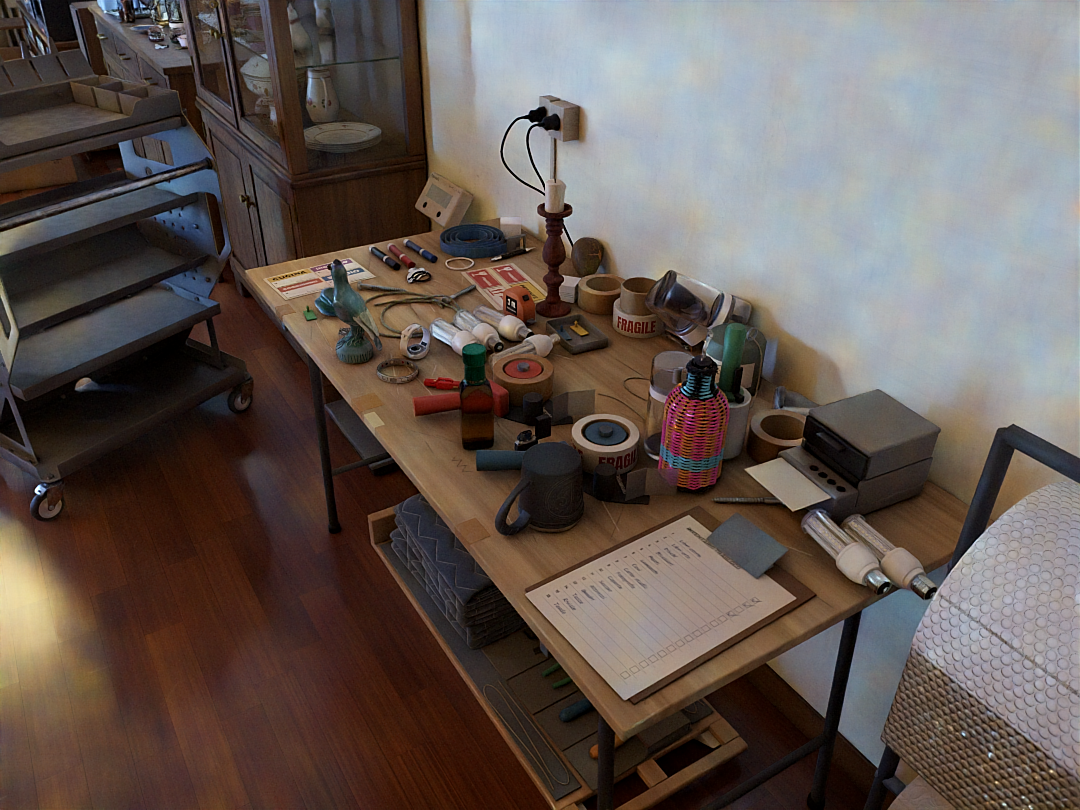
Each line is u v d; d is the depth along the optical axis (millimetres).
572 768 1762
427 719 1921
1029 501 955
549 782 1729
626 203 1922
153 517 2486
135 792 1767
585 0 1847
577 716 1855
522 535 1283
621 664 1078
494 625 2009
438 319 1864
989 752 971
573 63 1945
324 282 2013
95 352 2554
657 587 1190
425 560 2088
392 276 2047
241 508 2523
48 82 2491
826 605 1170
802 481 1303
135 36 3783
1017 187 1171
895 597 1566
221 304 3635
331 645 2096
